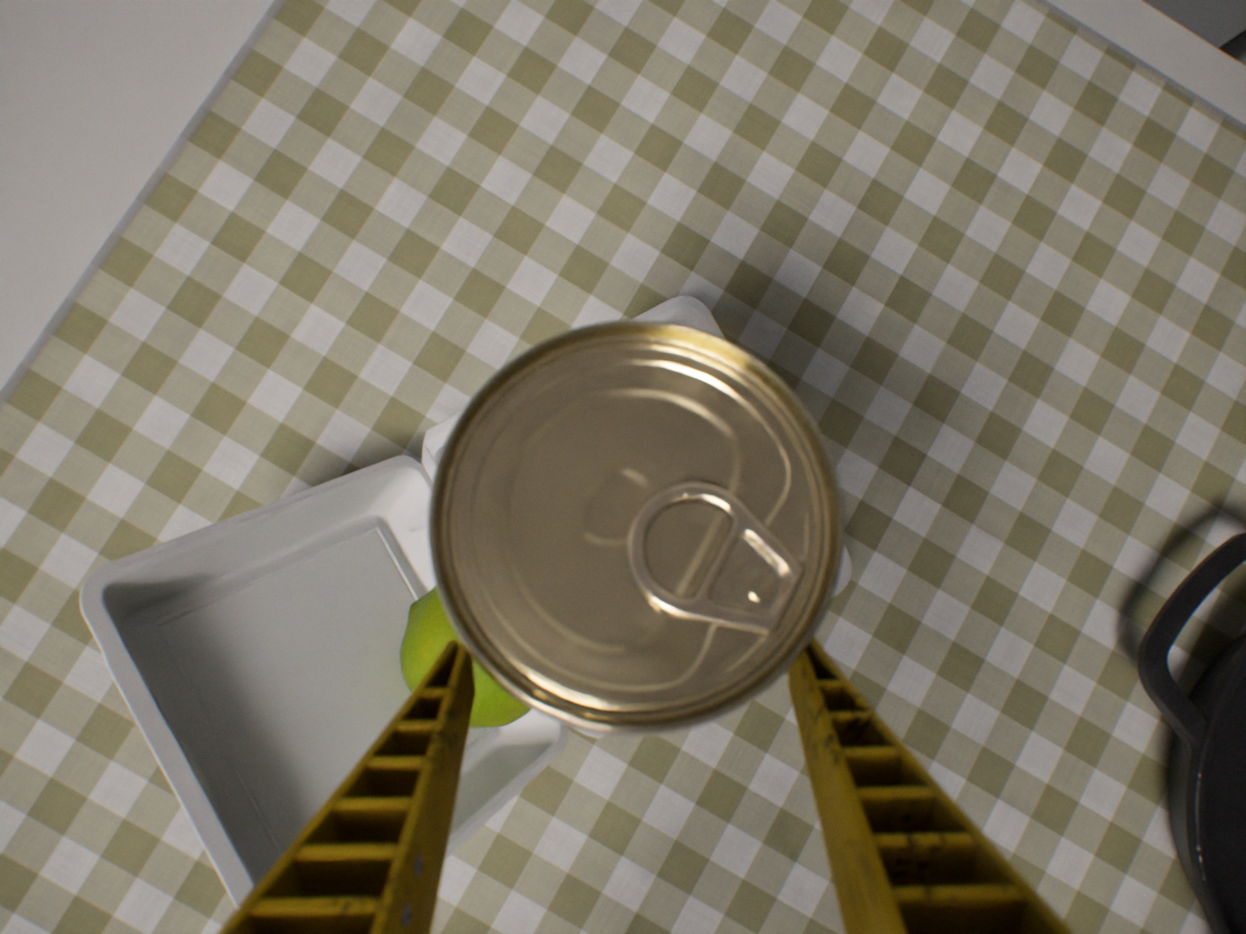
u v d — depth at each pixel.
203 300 0.481
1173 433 0.526
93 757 0.454
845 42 0.530
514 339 0.495
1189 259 0.537
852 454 0.506
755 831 0.481
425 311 0.491
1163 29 0.551
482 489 0.159
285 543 0.404
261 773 0.354
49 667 0.456
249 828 0.344
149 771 0.456
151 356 0.476
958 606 0.504
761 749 0.486
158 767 0.457
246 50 0.496
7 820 0.448
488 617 0.154
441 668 0.170
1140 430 0.524
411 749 0.154
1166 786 0.505
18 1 0.488
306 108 0.496
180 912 0.451
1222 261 0.539
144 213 0.482
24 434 0.466
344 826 0.136
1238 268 0.540
